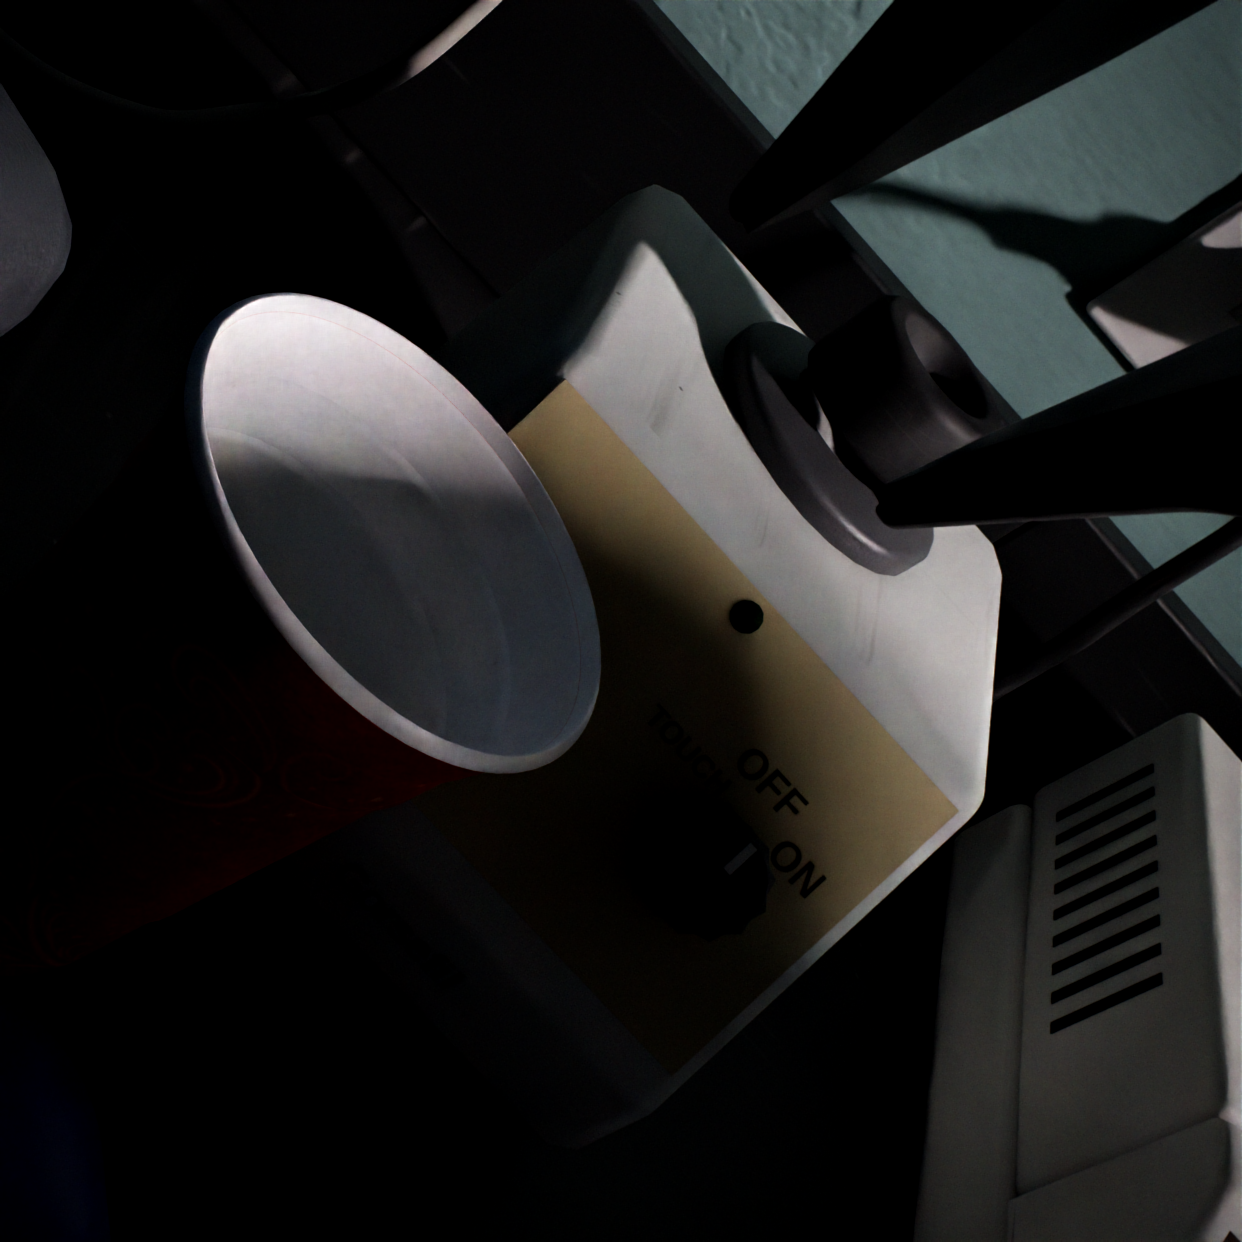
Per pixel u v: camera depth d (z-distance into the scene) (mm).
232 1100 362
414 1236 374
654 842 373
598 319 392
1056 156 557
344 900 391
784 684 383
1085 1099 460
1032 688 609
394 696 332
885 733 385
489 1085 412
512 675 316
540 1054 391
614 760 383
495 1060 396
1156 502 118
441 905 384
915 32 121
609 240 432
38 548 409
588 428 377
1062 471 124
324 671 262
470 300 601
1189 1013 457
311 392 323
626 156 580
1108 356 576
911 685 393
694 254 442
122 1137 341
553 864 384
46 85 494
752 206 141
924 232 578
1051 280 572
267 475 333
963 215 573
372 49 592
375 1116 385
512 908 384
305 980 392
